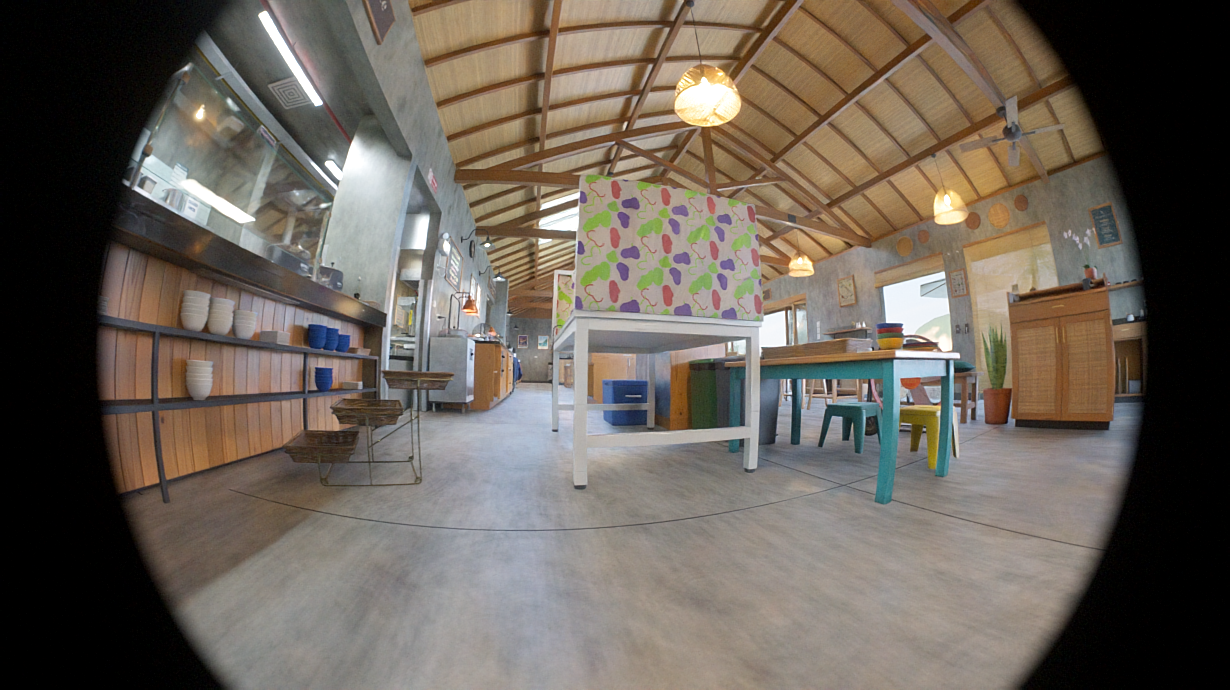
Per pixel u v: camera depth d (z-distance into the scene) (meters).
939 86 2.447
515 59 2.704
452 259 4.502
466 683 0.334
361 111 2.338
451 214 4.191
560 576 0.700
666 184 6.952
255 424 1.066
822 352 1.438
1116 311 1.295
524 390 9.266
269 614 0.301
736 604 0.573
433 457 1.679
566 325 1.695
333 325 1.867
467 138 3.613
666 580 0.690
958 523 0.667
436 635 0.429
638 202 1.493
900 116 3.242
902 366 1.023
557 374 2.831
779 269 8.657
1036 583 0.273
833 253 6.901
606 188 1.460
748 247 1.626
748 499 1.206
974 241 3.553
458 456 1.763
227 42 0.825
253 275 0.900
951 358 1.079
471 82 2.750
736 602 0.580
